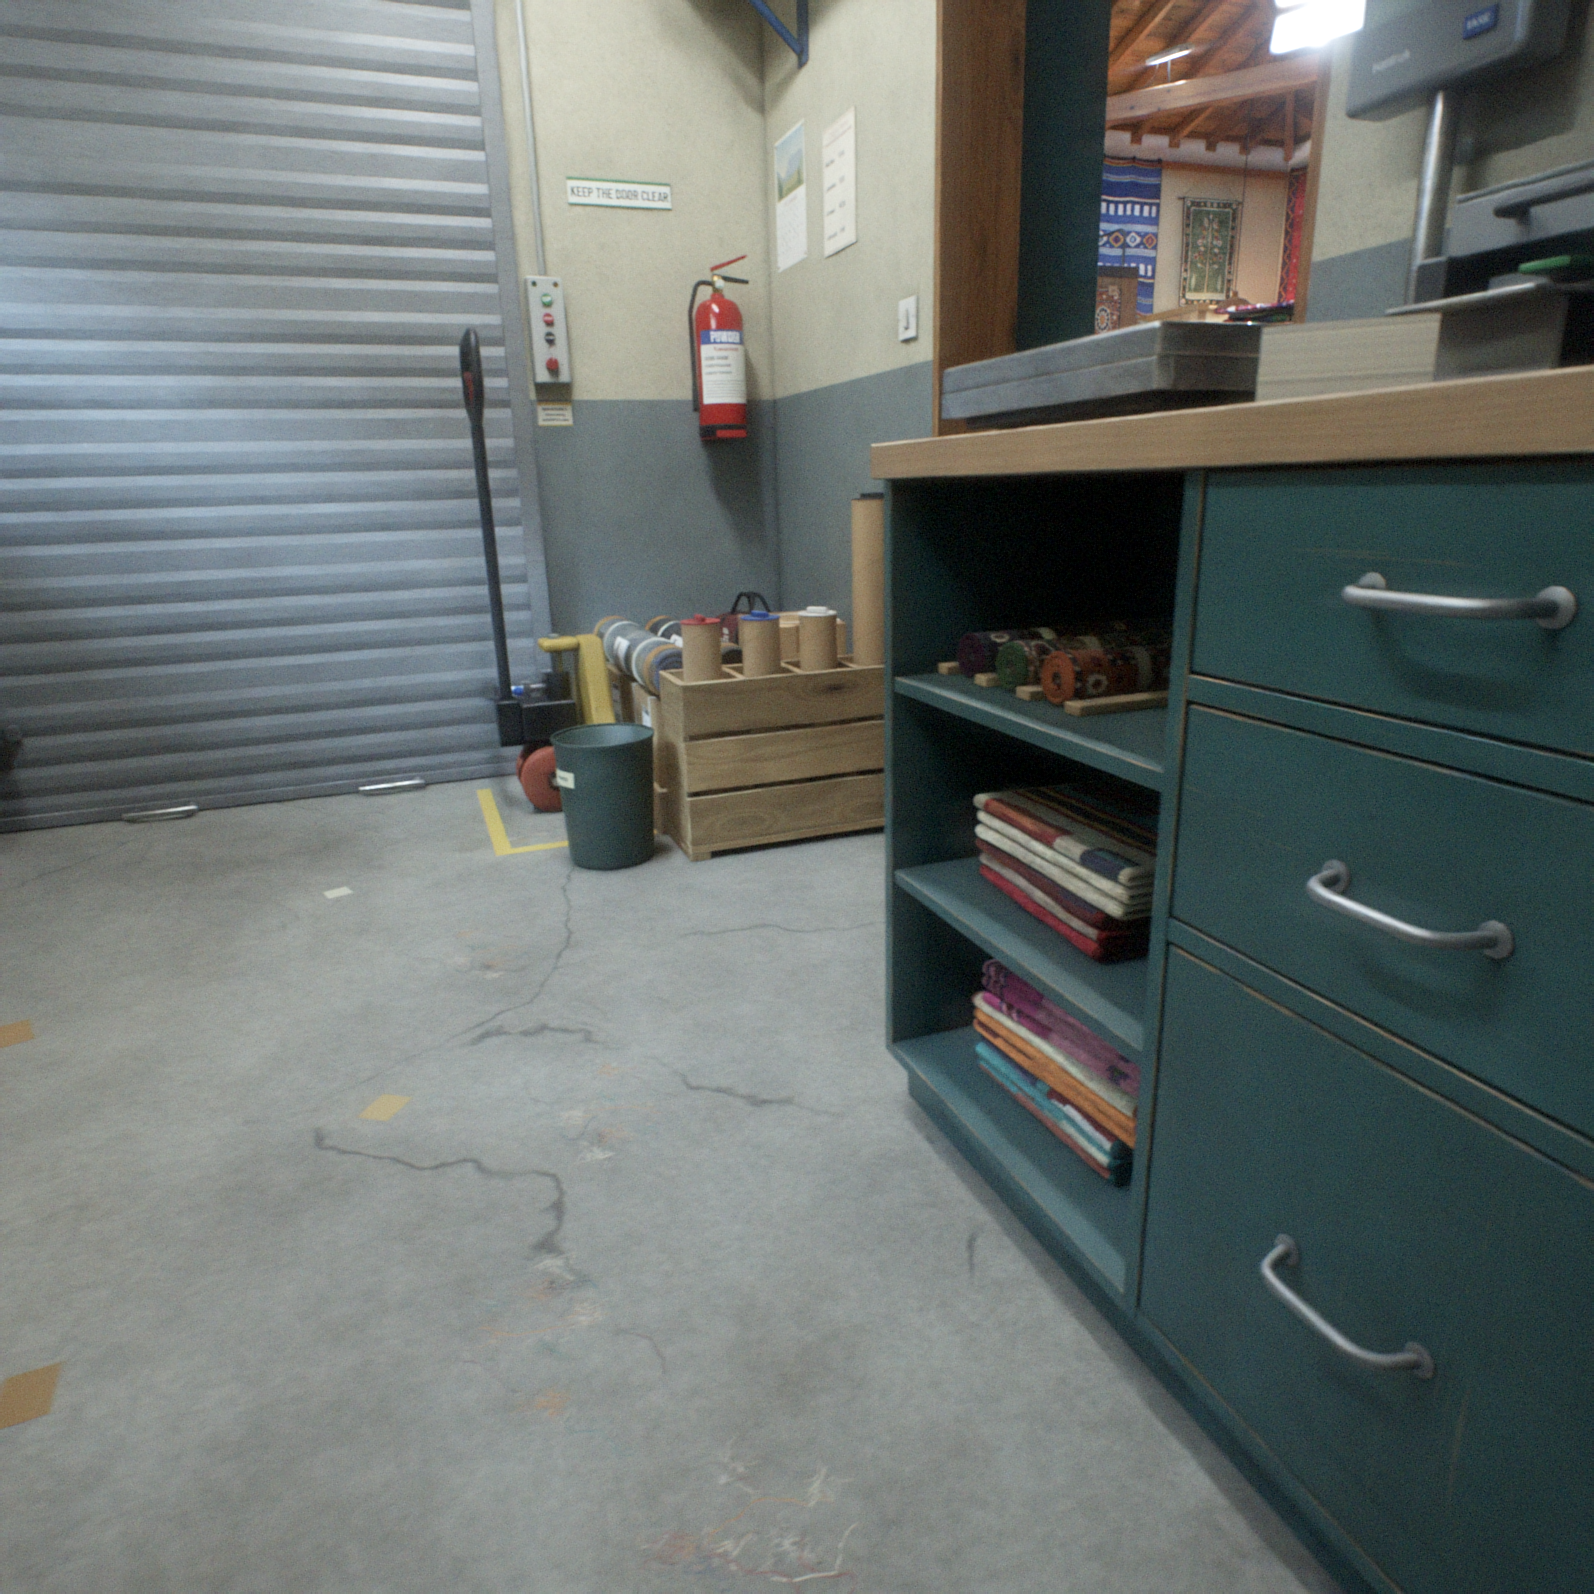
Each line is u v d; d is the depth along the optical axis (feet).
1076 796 4.186
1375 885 2.165
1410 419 1.914
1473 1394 2.098
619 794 7.697
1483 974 1.963
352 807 9.686
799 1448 3.104
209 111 8.551
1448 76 3.599
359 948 6.645
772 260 10.412
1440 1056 2.076
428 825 9.090
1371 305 4.299
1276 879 2.418
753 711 7.859
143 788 9.551
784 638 8.733
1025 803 4.102
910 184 7.682
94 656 9.160
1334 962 2.290
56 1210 4.251
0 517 8.704
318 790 10.014
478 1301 3.707
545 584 10.278
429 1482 3.031
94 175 8.378
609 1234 4.022
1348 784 2.196
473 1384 3.361
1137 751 2.970
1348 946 2.249
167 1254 3.984
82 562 8.975
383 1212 4.183
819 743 8.120
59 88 8.194
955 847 4.546
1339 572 2.149
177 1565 2.815
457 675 10.255
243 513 9.304
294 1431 3.210
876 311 8.445
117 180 8.437
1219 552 2.455
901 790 4.376
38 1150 4.652
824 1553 2.797
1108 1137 3.696
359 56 8.806
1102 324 24.106
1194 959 2.724
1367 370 2.273
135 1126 4.811
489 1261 3.898
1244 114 35.740
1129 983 3.400
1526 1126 1.920
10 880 8.043
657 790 8.599
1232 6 30.950
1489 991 1.956
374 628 9.899
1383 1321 2.288
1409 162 4.069
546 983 6.096
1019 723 3.386
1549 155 3.594
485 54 8.962
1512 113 3.690
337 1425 3.227
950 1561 2.767
